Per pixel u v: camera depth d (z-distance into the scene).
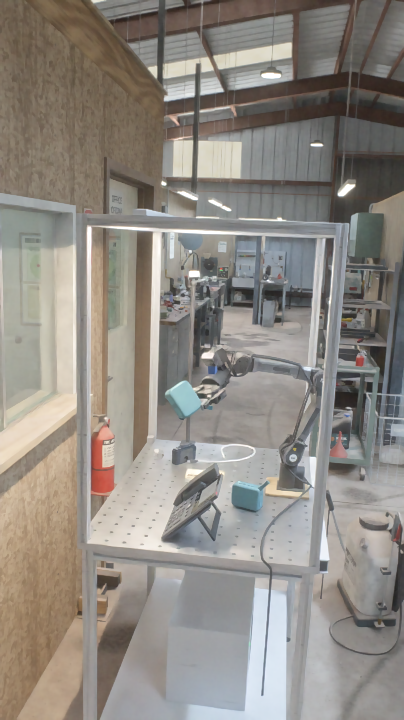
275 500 2.025
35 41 1.930
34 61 1.935
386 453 4.839
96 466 2.717
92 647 1.769
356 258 16.183
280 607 2.519
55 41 2.087
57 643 2.526
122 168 2.971
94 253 2.675
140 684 2.046
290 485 2.084
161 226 1.492
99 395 2.893
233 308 15.581
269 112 15.486
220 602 2.055
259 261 12.465
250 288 15.783
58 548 2.468
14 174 1.857
